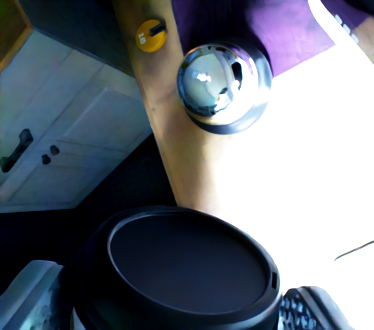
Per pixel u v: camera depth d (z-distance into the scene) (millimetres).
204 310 77
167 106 373
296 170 306
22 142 939
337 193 288
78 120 1069
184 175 358
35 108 904
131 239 98
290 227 304
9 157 963
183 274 89
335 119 292
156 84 381
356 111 284
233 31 341
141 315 71
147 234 103
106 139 1264
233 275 93
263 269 98
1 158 982
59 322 89
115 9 419
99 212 1544
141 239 100
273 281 103
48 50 770
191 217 119
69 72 872
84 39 932
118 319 73
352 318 272
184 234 108
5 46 711
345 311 276
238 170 331
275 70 318
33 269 84
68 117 1022
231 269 95
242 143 331
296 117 309
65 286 93
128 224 106
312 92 303
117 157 1438
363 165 279
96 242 90
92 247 88
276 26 320
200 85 286
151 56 387
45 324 75
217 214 338
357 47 253
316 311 80
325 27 286
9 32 709
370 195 275
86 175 1406
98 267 81
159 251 96
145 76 389
